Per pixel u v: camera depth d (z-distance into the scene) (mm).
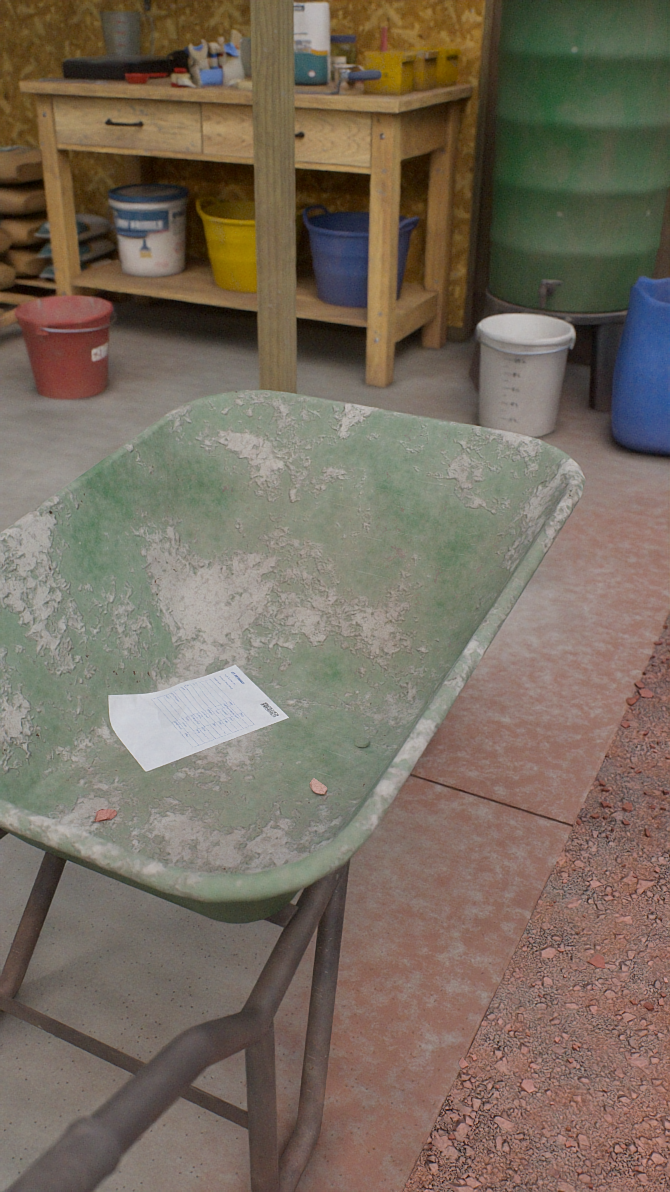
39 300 3540
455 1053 1382
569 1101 1325
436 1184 1231
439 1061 1372
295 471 1624
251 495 1637
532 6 2948
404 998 1457
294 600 1574
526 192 3182
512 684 2105
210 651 1587
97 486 1477
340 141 3293
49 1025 1232
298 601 1571
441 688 1073
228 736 1421
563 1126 1296
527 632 2271
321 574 1569
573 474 1422
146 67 3684
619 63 2924
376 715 1464
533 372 3109
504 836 1733
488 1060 1375
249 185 4133
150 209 3892
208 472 1639
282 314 2760
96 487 1476
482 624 1158
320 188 4008
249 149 3439
